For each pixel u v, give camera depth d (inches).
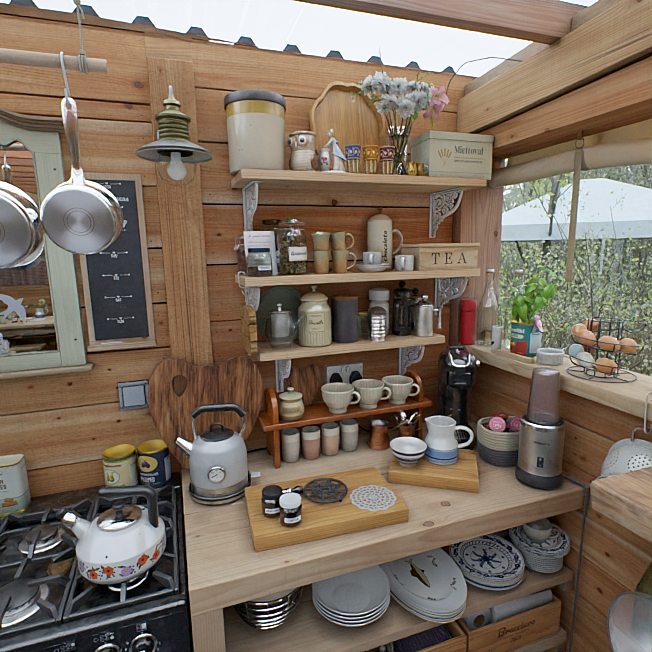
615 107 44.39
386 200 65.29
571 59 47.75
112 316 54.59
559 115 50.62
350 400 61.05
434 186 59.73
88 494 55.18
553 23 48.04
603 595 52.83
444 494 52.03
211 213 57.35
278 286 61.26
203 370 57.37
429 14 43.31
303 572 41.58
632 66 42.50
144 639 37.54
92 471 57.68
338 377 64.90
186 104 52.47
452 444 55.70
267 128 50.40
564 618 58.75
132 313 55.30
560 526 58.17
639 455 43.61
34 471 55.35
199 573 40.03
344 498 48.85
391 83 55.08
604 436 51.55
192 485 51.82
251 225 59.04
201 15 51.31
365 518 45.42
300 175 51.88
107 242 37.38
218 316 59.76
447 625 54.62
